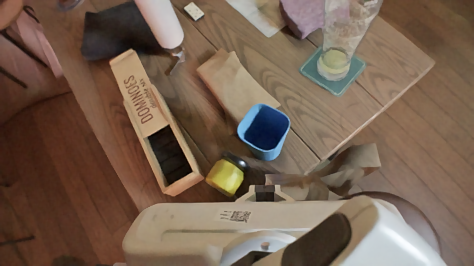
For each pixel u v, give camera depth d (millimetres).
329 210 198
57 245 1494
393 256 83
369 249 82
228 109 478
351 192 1371
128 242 167
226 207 212
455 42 1557
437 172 1337
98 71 575
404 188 1339
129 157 498
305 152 455
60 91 1855
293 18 504
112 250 1444
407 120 1447
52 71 1935
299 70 505
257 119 419
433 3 1669
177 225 194
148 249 158
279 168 452
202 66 517
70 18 648
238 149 473
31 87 1917
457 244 1213
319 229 101
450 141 1376
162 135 479
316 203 209
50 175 1649
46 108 1827
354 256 82
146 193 471
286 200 231
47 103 1841
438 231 1248
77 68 588
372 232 82
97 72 574
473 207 1254
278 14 554
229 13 574
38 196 1614
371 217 85
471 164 1321
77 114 1767
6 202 1635
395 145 1414
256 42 540
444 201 1287
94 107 545
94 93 557
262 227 185
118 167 494
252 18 560
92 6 649
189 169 452
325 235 96
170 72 533
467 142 1360
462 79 1475
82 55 558
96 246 1462
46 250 1493
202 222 196
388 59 489
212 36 560
